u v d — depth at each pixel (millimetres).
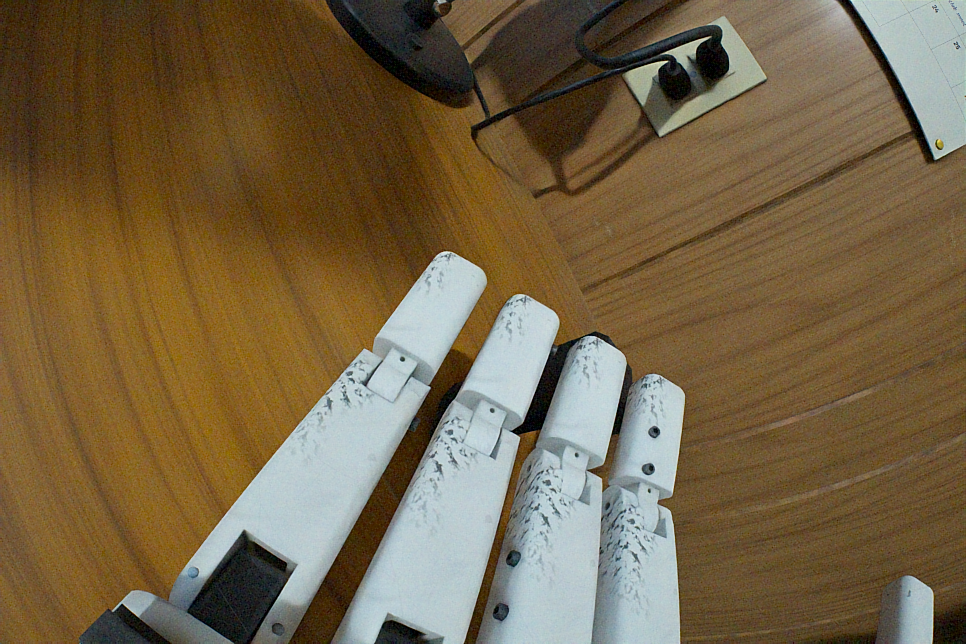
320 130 174
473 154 300
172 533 72
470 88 319
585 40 313
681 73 244
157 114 106
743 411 322
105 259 82
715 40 212
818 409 283
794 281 275
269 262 129
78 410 65
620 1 277
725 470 342
